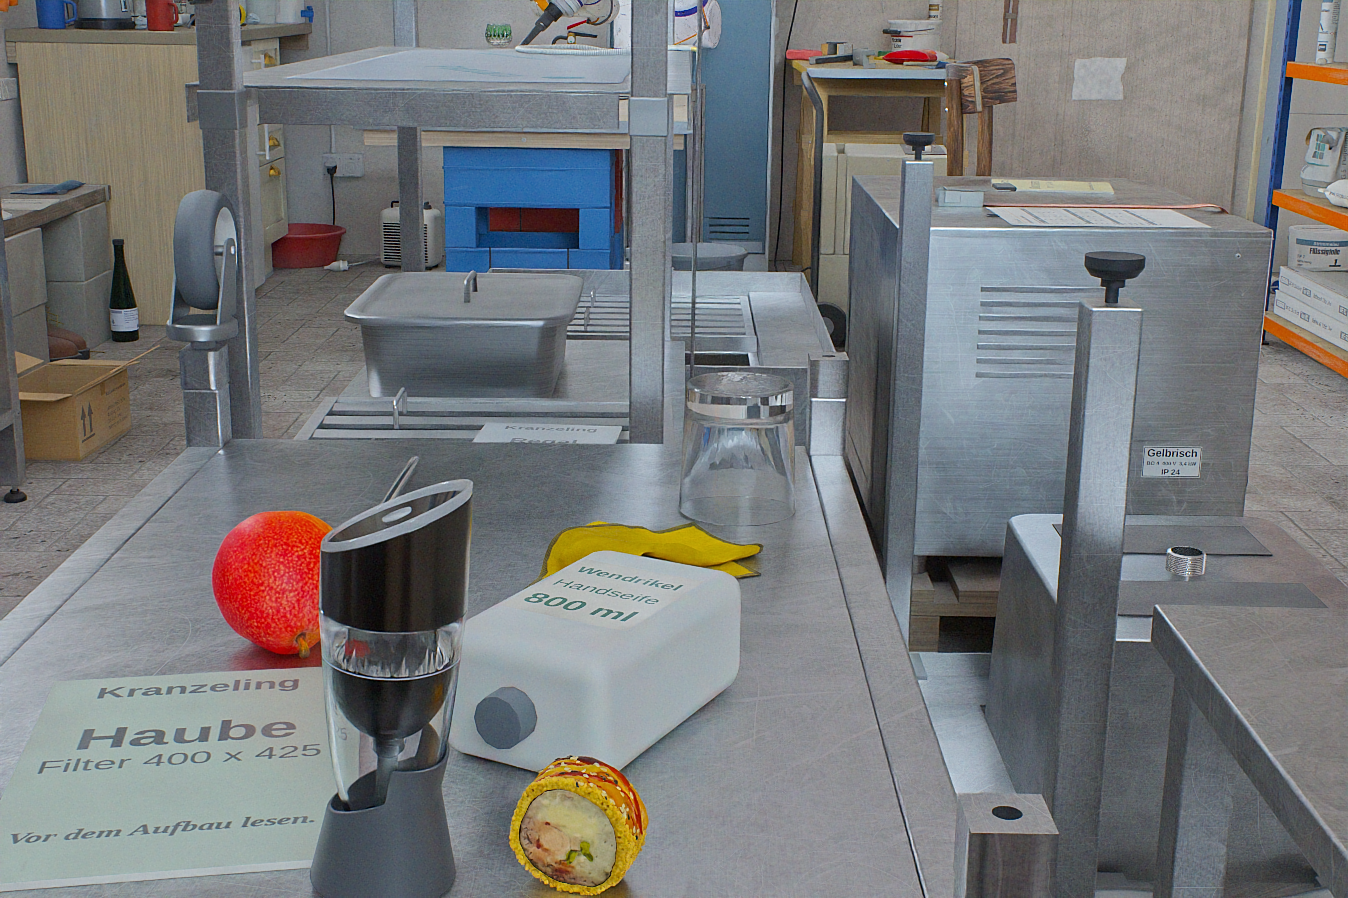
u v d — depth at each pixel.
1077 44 6.584
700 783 0.788
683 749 0.823
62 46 5.146
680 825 0.748
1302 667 1.120
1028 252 2.566
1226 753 1.219
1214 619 1.202
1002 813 0.606
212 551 1.100
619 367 2.252
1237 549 2.243
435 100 1.425
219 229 1.359
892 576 2.479
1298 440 4.161
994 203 2.820
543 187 4.125
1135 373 1.275
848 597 1.032
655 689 0.806
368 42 6.609
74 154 5.229
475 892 0.691
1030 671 2.167
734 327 3.108
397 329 2.023
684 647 0.827
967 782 2.244
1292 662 1.128
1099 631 1.328
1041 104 6.644
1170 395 2.623
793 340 2.925
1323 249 6.308
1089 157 6.696
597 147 4.075
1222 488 2.661
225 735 0.823
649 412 1.462
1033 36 6.577
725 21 6.087
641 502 1.216
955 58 6.599
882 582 1.059
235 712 0.849
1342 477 3.847
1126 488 1.298
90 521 3.417
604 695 0.765
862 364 3.034
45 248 4.904
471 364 2.037
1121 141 6.680
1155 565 2.183
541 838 0.688
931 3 6.490
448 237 4.157
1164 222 2.612
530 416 1.973
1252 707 1.055
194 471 1.279
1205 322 2.593
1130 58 6.598
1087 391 1.278
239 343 1.447
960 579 2.712
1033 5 6.547
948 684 2.559
